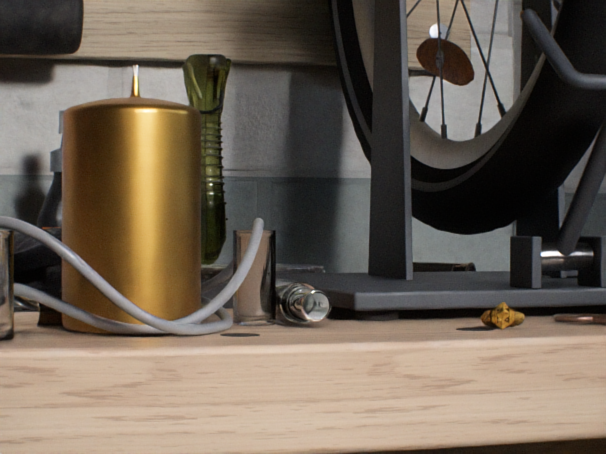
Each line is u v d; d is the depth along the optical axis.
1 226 0.652
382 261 0.959
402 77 0.927
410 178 0.924
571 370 0.692
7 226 0.651
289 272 1.075
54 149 1.169
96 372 0.624
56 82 1.169
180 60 1.186
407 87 0.928
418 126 1.036
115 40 1.163
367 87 1.109
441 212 0.954
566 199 1.950
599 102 0.802
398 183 0.932
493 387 0.680
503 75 1.287
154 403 0.632
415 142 1.026
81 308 0.698
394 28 0.938
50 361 0.618
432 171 0.985
